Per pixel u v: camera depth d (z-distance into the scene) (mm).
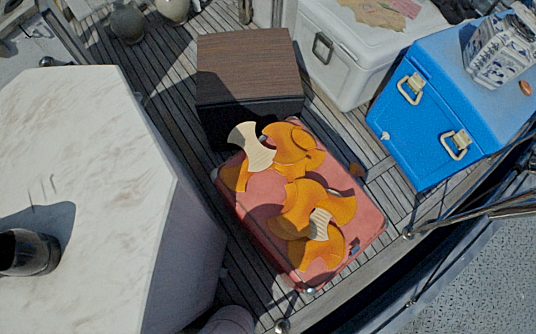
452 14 967
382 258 1151
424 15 974
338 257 681
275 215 718
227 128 1040
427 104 865
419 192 1199
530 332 1039
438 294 1111
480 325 1071
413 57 777
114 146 425
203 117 941
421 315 1092
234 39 956
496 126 663
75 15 1451
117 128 433
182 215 497
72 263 383
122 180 412
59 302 369
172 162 587
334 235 681
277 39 956
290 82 907
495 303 1089
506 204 576
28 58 638
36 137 434
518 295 1092
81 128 435
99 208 402
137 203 404
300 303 1114
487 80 661
